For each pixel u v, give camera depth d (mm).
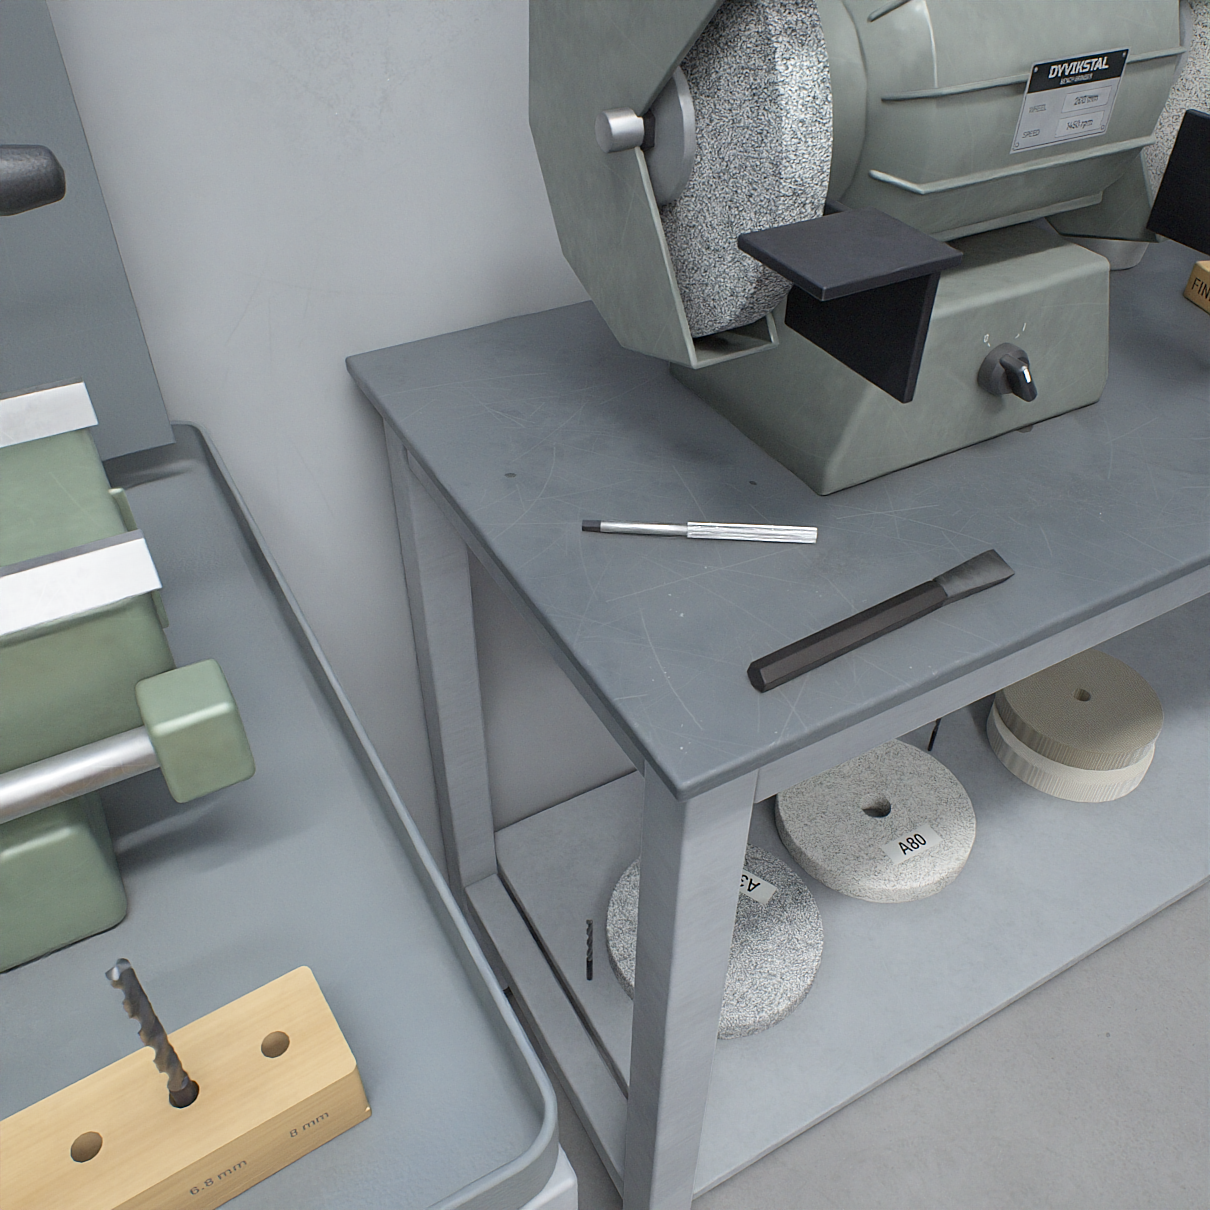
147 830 466
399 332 740
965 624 521
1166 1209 1071
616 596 533
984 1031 1210
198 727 369
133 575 363
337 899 442
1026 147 515
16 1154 330
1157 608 628
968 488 609
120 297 577
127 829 467
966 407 613
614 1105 907
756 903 1011
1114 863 1082
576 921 1023
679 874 529
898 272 417
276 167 638
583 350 726
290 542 795
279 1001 369
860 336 491
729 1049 930
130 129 589
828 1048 932
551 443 638
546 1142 340
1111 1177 1093
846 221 451
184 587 590
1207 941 1300
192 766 378
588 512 586
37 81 504
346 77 628
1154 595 616
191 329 668
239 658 548
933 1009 960
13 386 577
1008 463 629
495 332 744
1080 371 649
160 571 600
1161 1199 1078
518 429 650
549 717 1064
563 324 755
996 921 1029
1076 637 597
